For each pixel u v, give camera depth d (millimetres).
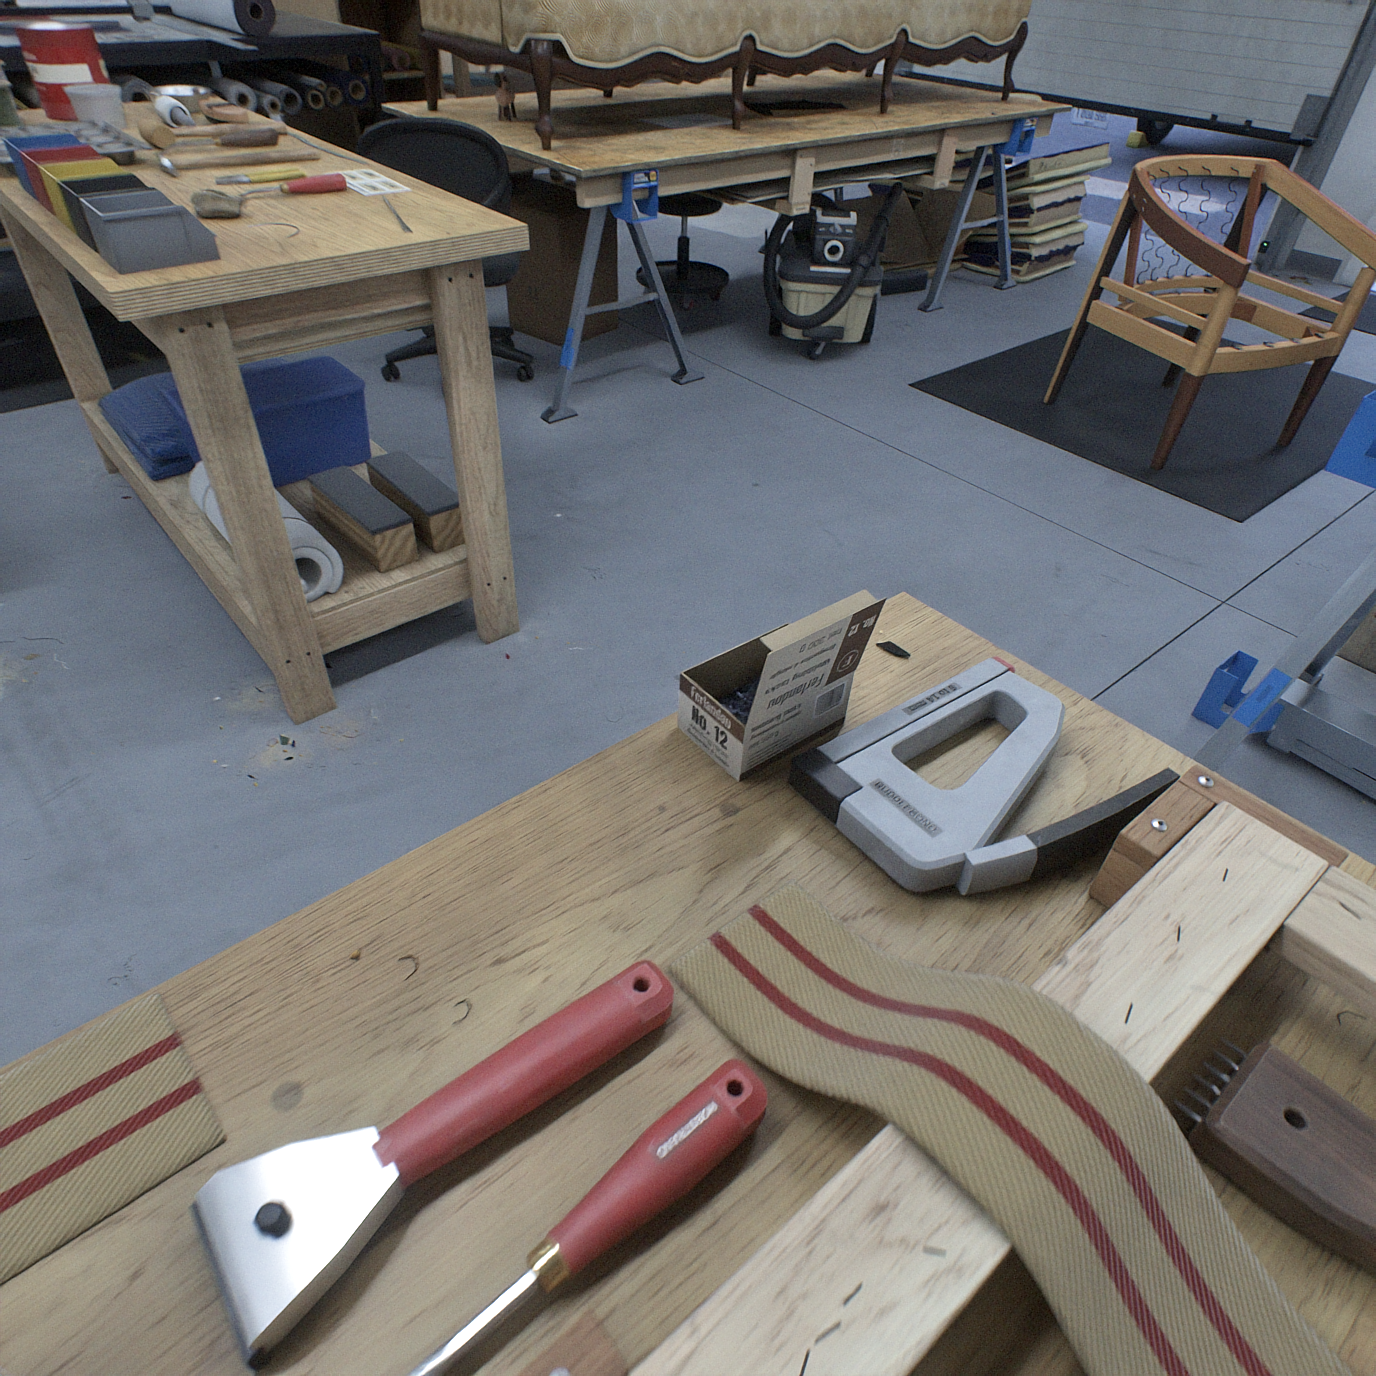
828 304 3114
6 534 2326
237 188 1639
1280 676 1635
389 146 2587
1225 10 4287
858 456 2827
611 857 508
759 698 509
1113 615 2215
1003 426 3034
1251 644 2142
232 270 1280
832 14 2954
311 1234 337
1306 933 413
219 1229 340
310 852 1583
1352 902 427
